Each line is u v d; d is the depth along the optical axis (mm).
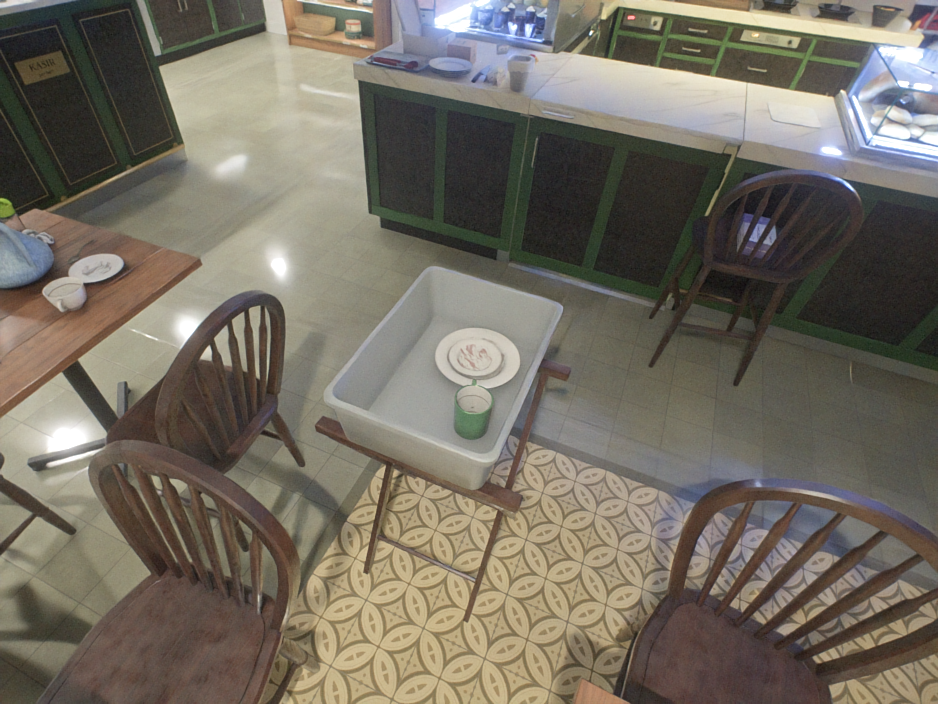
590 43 3633
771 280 1940
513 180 2557
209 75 4955
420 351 1263
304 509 1815
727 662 1123
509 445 2052
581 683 819
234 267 2799
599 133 2248
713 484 1969
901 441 2163
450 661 1499
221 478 879
